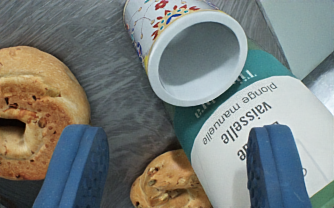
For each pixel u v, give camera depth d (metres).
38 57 0.130
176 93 0.128
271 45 0.205
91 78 0.172
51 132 0.147
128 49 0.169
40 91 0.131
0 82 0.122
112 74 0.176
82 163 0.067
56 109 0.139
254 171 0.070
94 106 0.186
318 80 0.537
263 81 0.137
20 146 0.150
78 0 0.140
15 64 0.123
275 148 0.066
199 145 0.144
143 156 0.233
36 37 0.143
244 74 0.143
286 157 0.064
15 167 0.156
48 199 0.058
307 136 0.108
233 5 0.173
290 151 0.065
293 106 0.122
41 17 0.138
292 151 0.065
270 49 0.207
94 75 0.172
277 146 0.067
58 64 0.137
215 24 0.134
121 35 0.162
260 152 0.067
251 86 0.136
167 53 0.157
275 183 0.059
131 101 0.194
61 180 0.063
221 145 0.130
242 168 0.117
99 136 0.079
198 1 0.114
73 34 0.151
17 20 0.133
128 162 0.231
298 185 0.058
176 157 0.225
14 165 0.155
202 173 0.143
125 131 0.209
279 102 0.125
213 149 0.134
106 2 0.146
